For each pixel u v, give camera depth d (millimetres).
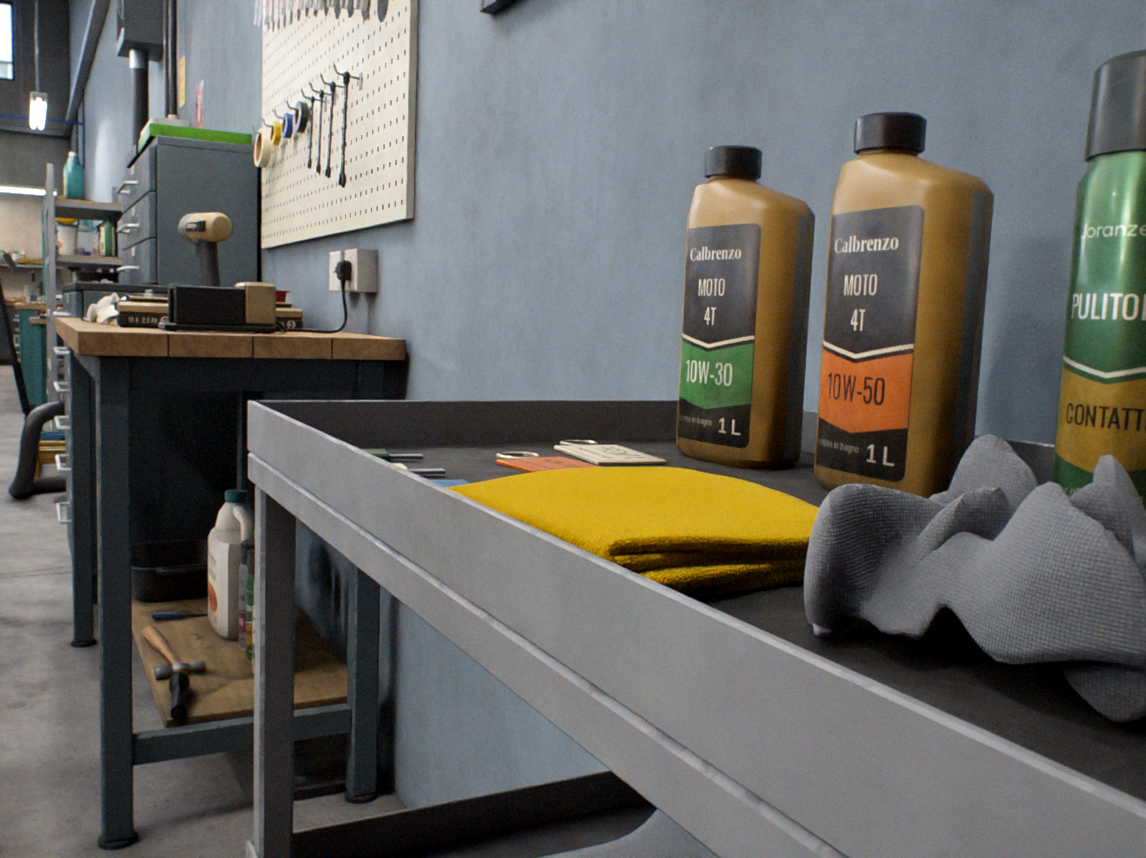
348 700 2010
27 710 2396
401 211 1905
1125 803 155
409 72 1858
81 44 11943
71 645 2856
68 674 2636
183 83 4522
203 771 2117
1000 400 760
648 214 1183
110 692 1773
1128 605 264
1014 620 290
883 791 198
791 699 221
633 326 1217
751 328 740
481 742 1652
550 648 324
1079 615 273
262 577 752
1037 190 729
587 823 917
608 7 1255
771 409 744
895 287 606
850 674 207
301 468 614
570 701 312
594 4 1286
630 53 1212
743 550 401
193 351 1743
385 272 2048
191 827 1889
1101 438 503
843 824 208
